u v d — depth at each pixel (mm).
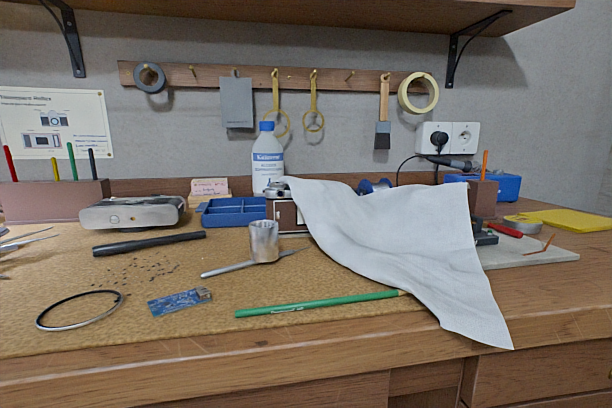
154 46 702
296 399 286
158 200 523
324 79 775
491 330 262
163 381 228
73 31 664
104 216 480
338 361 254
